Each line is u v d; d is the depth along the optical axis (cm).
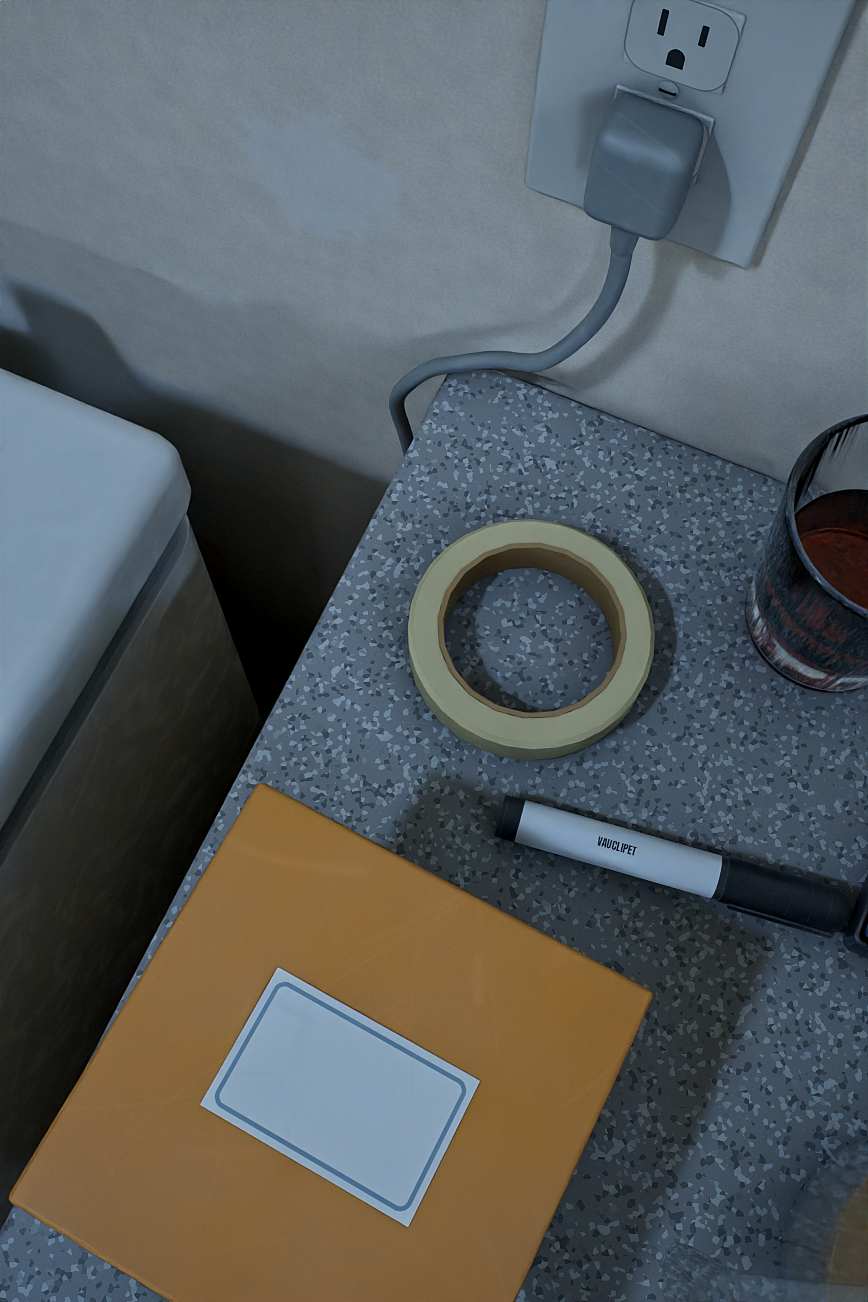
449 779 49.4
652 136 38.4
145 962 46.7
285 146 50.1
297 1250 35.1
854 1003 46.6
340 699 50.5
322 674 50.9
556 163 43.8
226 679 75.5
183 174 54.8
